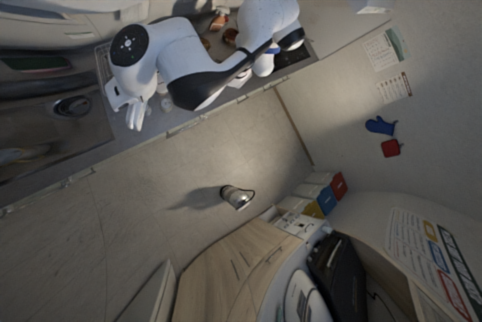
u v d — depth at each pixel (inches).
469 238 38.46
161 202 51.63
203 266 43.36
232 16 52.83
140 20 30.90
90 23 24.09
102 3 11.42
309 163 90.93
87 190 41.95
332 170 80.37
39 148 25.81
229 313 32.18
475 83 30.90
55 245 38.93
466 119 33.48
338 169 77.01
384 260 31.44
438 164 40.17
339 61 60.42
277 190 77.25
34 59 24.49
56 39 24.25
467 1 28.48
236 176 70.68
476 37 29.05
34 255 38.15
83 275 39.59
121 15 25.17
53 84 26.64
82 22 23.44
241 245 47.34
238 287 34.35
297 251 37.05
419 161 43.93
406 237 40.28
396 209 47.06
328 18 57.38
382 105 52.25
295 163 86.72
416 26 35.26
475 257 36.65
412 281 28.41
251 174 74.12
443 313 26.63
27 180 21.79
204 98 11.09
